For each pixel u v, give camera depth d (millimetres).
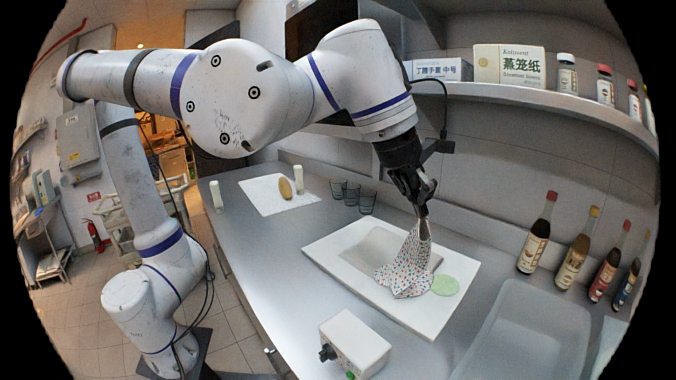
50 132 957
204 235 2240
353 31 241
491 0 374
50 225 1084
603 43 167
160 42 2412
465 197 711
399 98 280
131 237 1319
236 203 1042
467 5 449
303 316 453
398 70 277
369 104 284
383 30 636
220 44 134
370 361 275
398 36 688
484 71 384
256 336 1151
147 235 436
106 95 186
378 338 315
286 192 1042
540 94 278
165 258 457
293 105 181
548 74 382
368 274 554
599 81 183
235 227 827
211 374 532
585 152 347
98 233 1690
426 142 371
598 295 251
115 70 167
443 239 711
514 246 567
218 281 1594
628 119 117
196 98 149
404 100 284
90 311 881
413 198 375
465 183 700
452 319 408
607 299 233
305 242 738
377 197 1037
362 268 576
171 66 168
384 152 330
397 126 294
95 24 922
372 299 474
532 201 516
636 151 168
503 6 381
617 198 261
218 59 136
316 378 309
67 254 1220
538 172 486
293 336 400
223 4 1896
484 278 509
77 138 1242
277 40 1454
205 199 1092
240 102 148
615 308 164
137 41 1999
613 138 252
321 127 860
